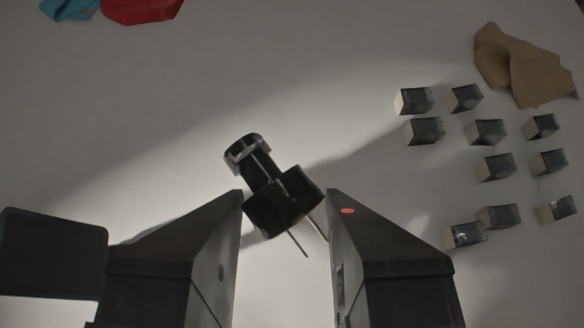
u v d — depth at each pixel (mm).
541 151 358
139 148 372
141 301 77
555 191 339
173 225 111
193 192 350
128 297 77
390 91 391
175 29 440
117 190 353
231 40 427
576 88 392
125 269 81
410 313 77
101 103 398
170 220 339
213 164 362
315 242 328
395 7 444
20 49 449
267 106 387
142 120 386
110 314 74
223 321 117
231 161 151
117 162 366
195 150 368
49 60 434
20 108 403
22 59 440
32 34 460
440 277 83
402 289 81
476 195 341
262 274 318
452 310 77
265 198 148
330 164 358
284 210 147
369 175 352
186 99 394
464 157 357
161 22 447
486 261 315
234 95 394
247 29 434
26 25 471
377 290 81
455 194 342
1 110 404
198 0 460
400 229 108
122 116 389
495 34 415
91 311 304
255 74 405
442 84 394
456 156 358
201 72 409
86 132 383
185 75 408
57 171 364
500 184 344
